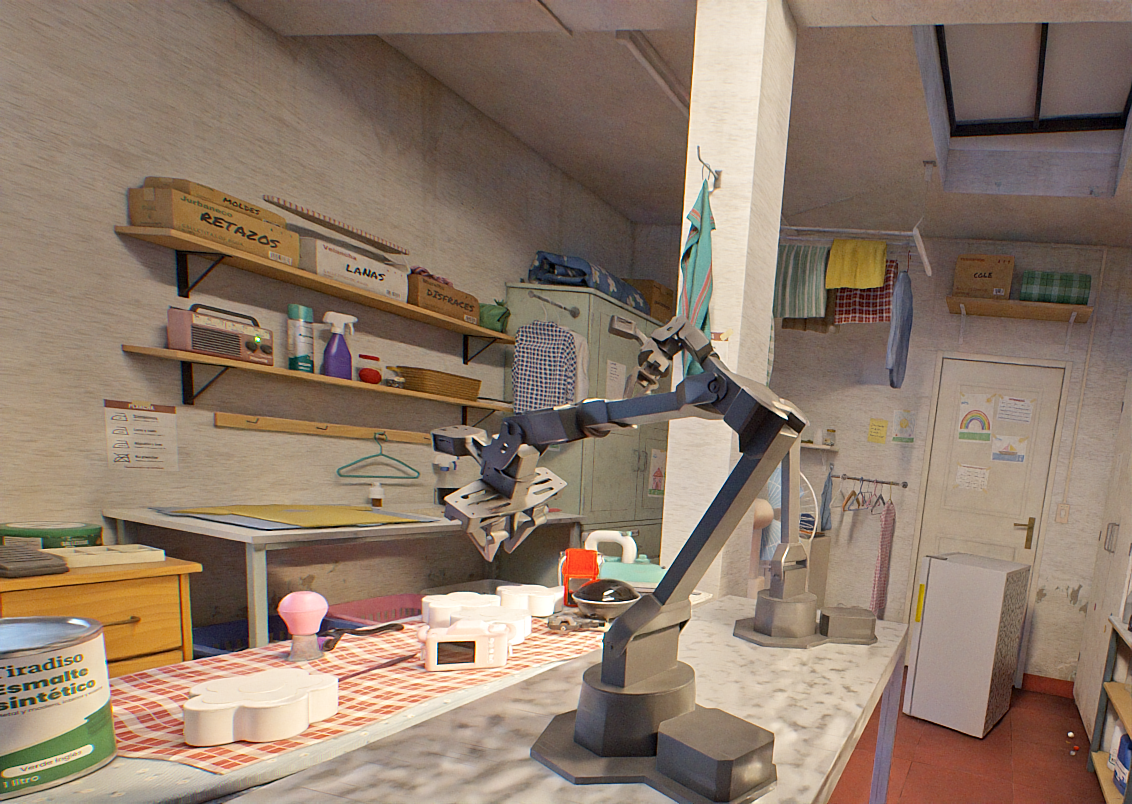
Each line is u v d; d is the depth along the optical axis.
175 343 1.742
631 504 3.384
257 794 0.504
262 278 2.007
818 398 3.683
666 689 0.637
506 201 2.871
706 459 1.625
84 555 1.428
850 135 2.500
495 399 2.801
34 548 1.475
